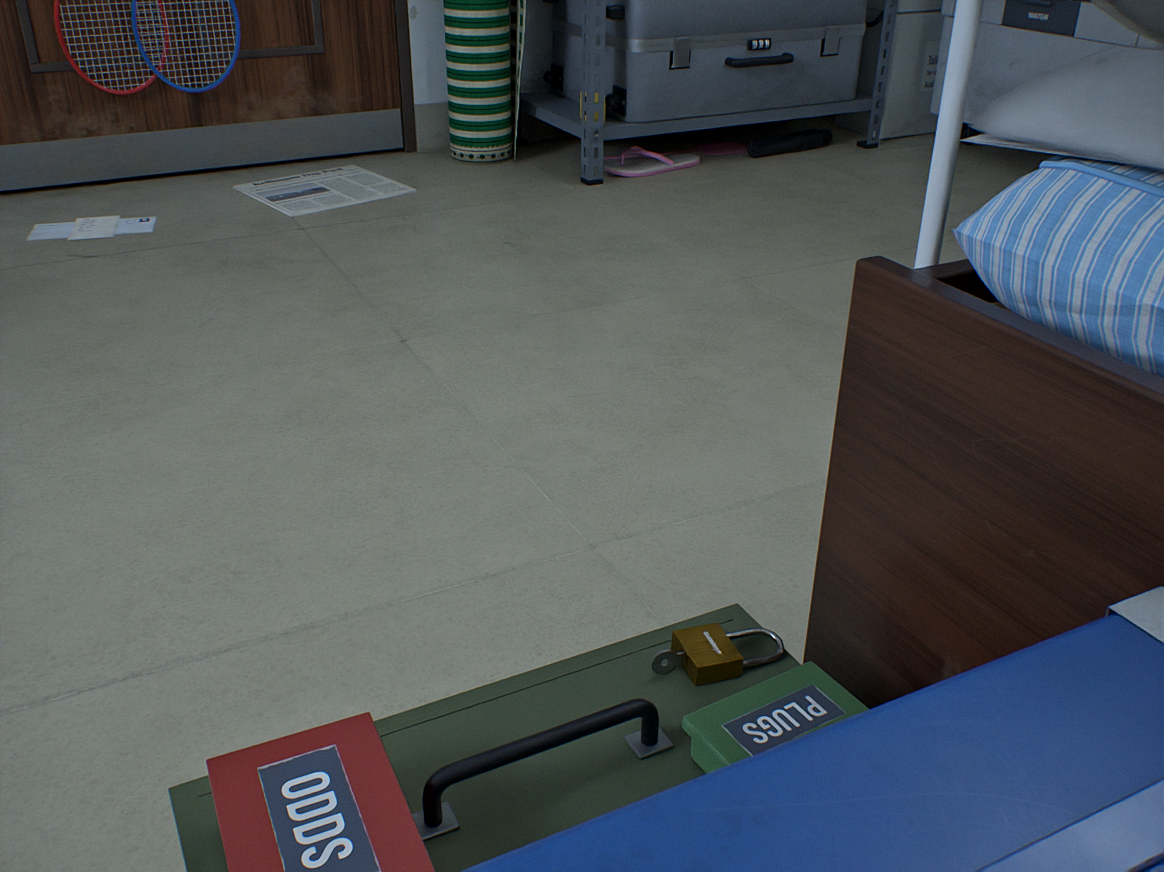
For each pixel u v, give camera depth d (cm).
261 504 118.6
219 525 114.8
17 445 130.2
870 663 77.8
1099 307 60.5
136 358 152.7
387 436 132.6
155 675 93.8
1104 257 59.6
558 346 157.1
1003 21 239.9
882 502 72.8
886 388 70.0
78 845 77.7
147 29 222.8
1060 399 57.7
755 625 76.7
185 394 142.6
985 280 68.4
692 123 239.1
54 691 92.0
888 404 70.2
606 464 126.7
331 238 200.8
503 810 61.8
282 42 235.6
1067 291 62.1
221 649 96.9
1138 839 35.8
